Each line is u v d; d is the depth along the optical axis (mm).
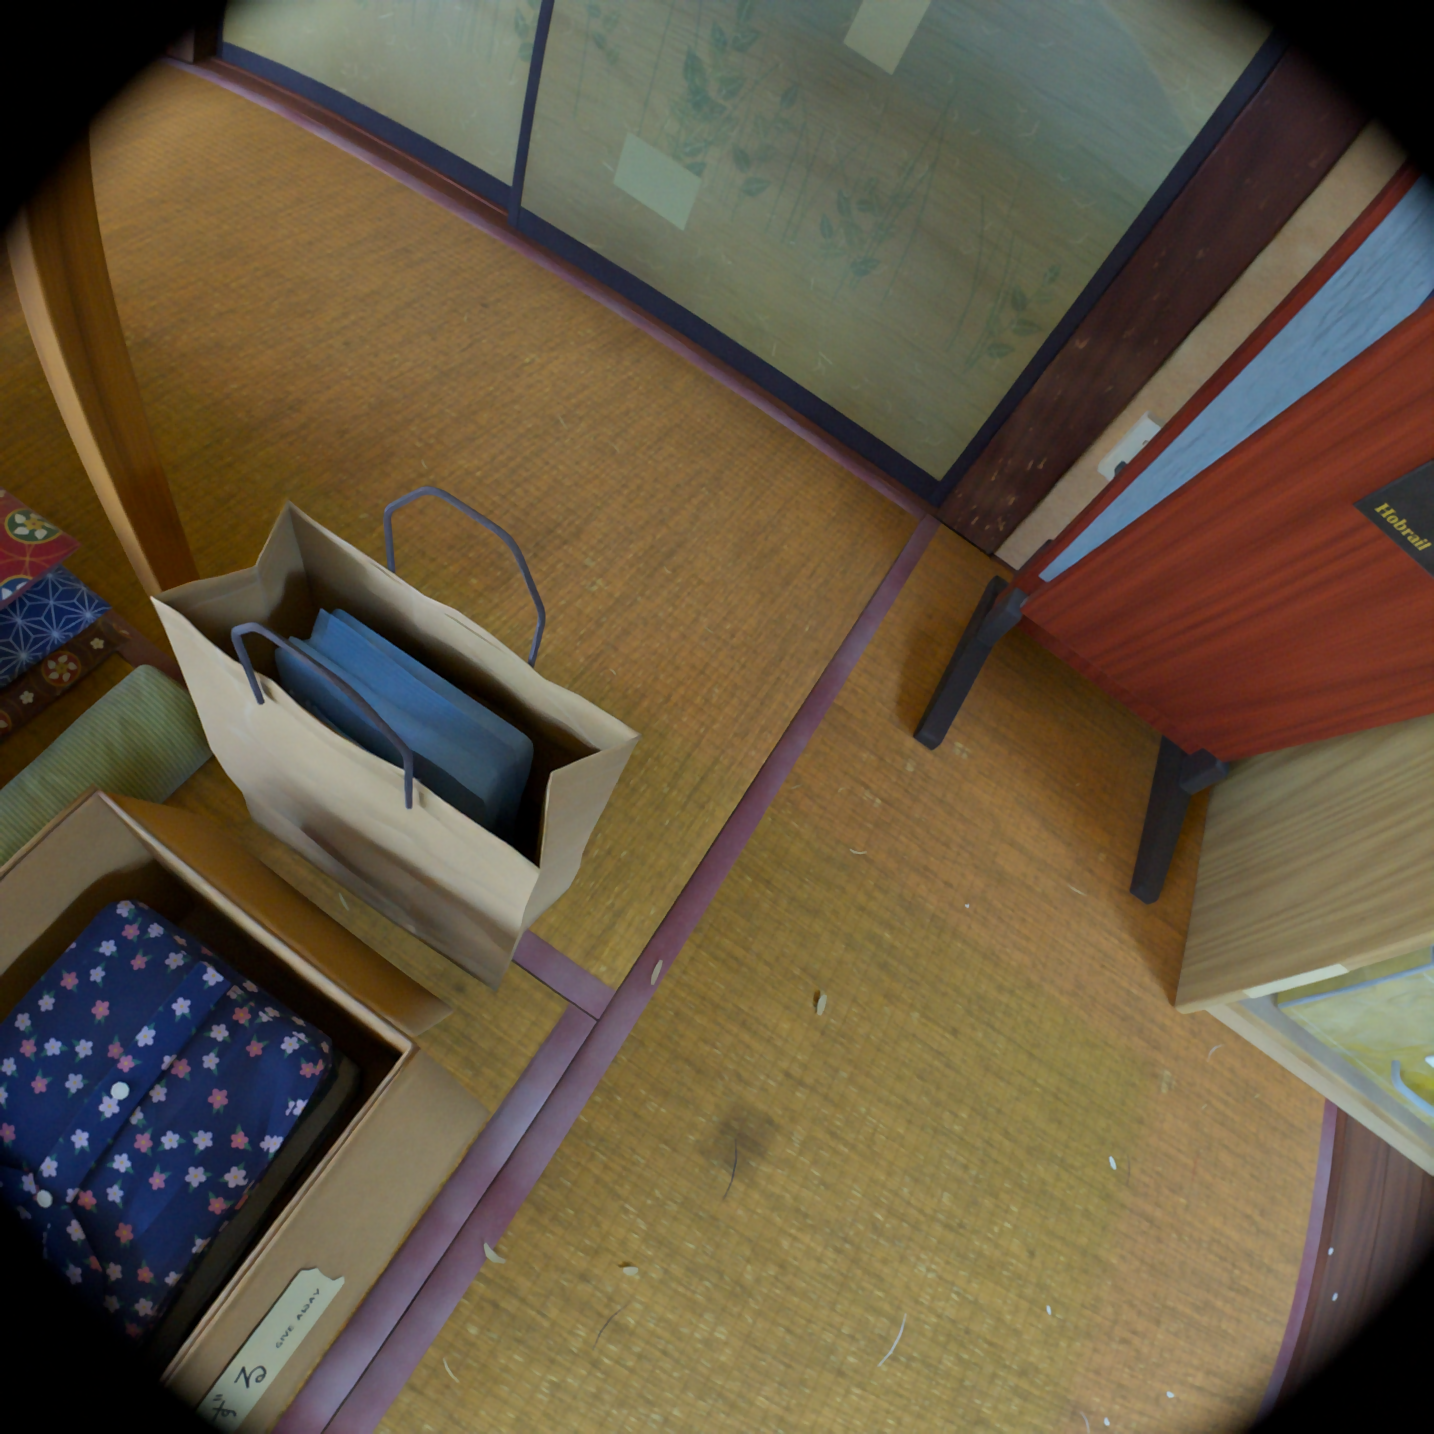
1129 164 752
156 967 418
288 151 1107
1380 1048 768
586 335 1096
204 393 827
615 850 733
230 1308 309
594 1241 568
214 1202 373
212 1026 413
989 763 949
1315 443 516
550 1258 552
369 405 898
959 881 848
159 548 521
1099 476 1002
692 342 1171
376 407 900
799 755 858
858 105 839
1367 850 730
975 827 893
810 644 946
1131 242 804
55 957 439
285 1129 408
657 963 692
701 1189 613
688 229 1051
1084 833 946
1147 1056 818
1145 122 715
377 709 430
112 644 630
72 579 581
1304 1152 823
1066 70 717
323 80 1165
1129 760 1040
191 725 584
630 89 943
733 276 1070
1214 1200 756
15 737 590
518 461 932
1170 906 937
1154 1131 775
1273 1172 796
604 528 926
